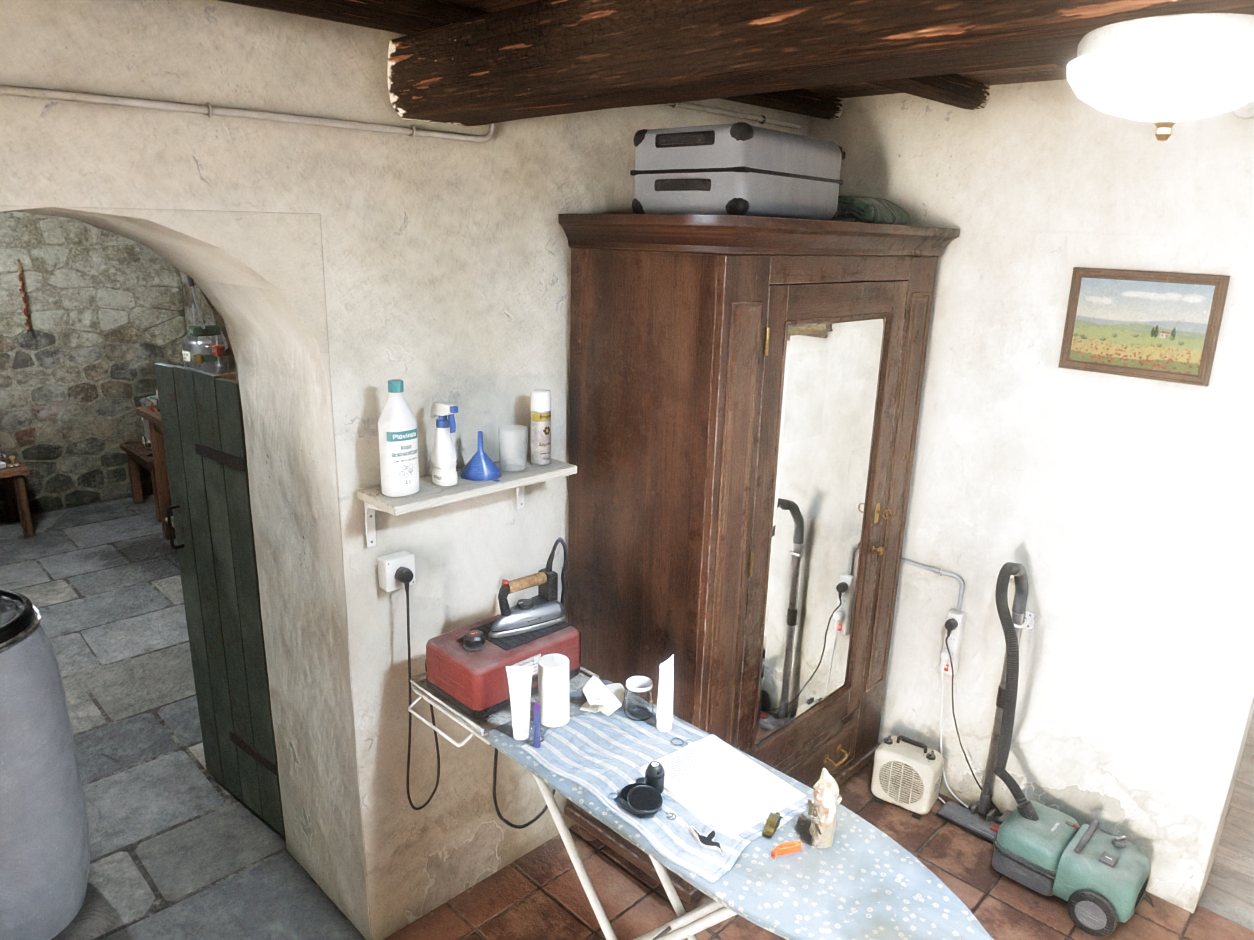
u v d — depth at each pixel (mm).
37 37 1435
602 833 2714
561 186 2315
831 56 1178
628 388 2293
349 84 1844
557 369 2444
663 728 1952
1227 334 2276
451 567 2322
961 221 2734
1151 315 2380
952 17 1031
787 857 1566
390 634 2226
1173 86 909
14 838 2196
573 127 2301
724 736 2426
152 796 2999
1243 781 3248
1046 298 2592
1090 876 2499
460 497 2062
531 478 2212
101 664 3887
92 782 3061
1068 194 2495
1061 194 2508
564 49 1497
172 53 1588
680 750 1885
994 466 2799
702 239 2008
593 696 2021
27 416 5684
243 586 2608
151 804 2957
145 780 3085
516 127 2173
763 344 2167
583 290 2350
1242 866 2790
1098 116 2401
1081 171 2458
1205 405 2342
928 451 2954
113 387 6027
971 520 2888
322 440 2040
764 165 2098
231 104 1682
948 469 2914
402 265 2028
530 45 1558
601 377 2360
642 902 2600
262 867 2685
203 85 1639
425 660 2203
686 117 2600
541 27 1532
